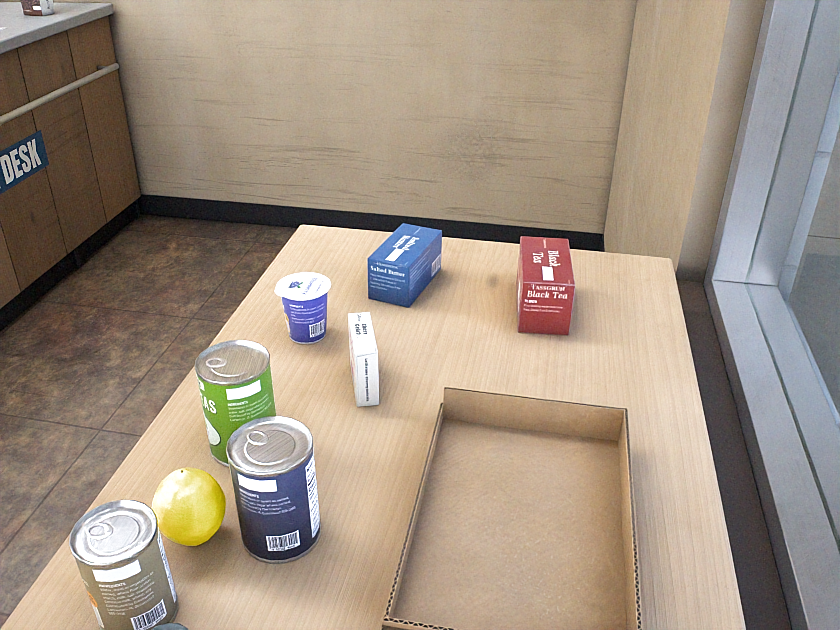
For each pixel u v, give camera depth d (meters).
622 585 0.645
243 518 0.658
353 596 0.645
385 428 0.834
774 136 1.112
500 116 2.842
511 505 0.726
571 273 0.980
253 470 0.623
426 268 1.083
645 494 0.750
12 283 2.532
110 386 2.293
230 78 2.965
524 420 0.816
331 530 0.708
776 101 1.085
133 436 2.098
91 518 0.590
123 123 3.099
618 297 1.082
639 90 2.198
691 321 1.200
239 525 0.712
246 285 2.832
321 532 0.706
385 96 2.886
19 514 1.841
